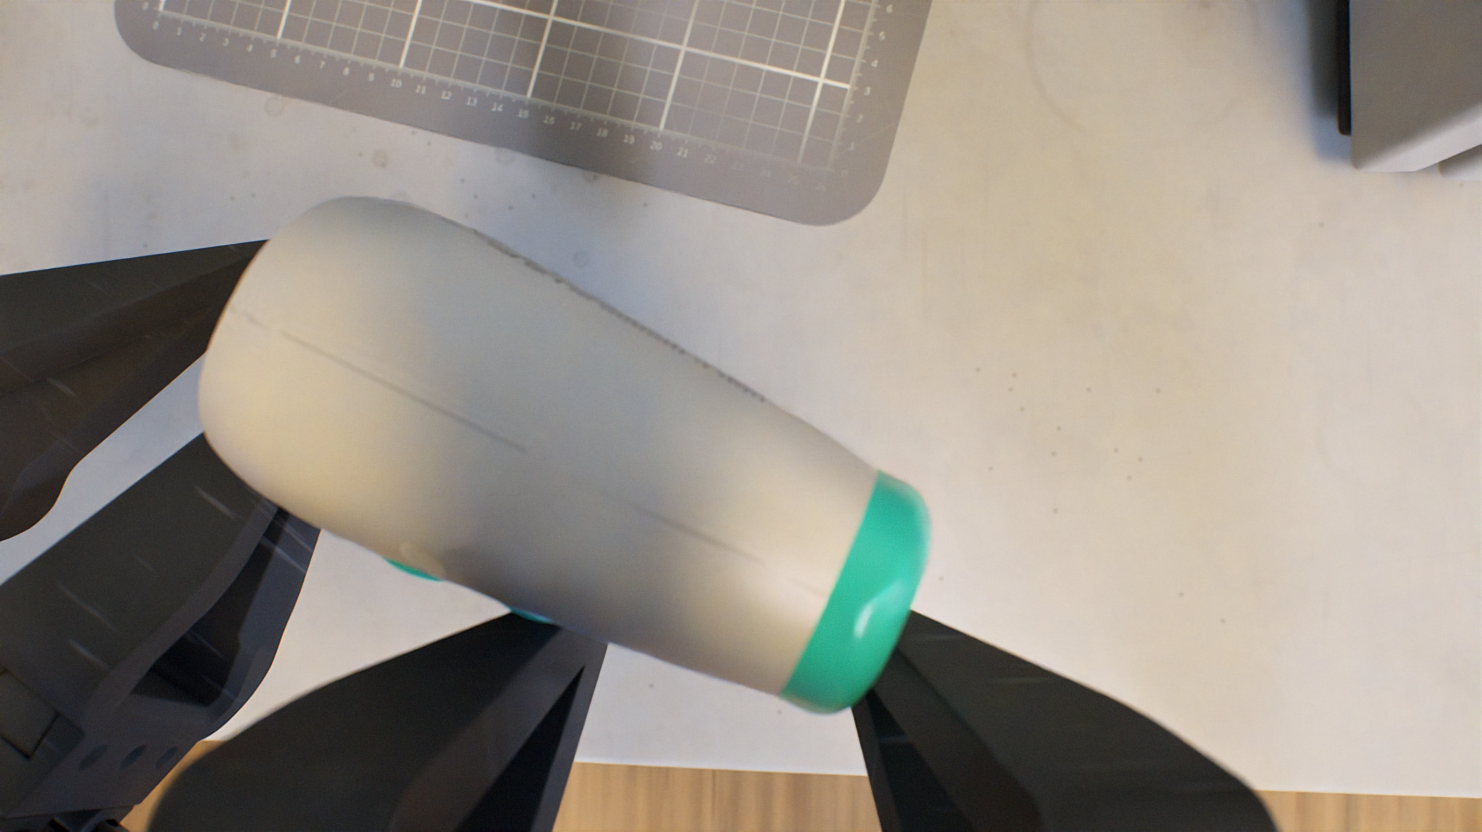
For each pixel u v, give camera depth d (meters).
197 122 0.315
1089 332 0.285
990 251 0.289
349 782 0.068
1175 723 0.279
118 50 0.319
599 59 0.299
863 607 0.083
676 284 0.298
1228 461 0.280
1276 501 0.278
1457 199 0.276
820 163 0.291
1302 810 0.436
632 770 0.467
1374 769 0.274
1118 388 0.284
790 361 0.294
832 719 0.289
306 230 0.095
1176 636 0.280
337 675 0.305
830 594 0.083
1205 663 0.279
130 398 0.155
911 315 0.290
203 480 0.126
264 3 0.311
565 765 0.118
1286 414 0.279
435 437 0.086
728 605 0.083
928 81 0.292
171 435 0.313
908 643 0.108
